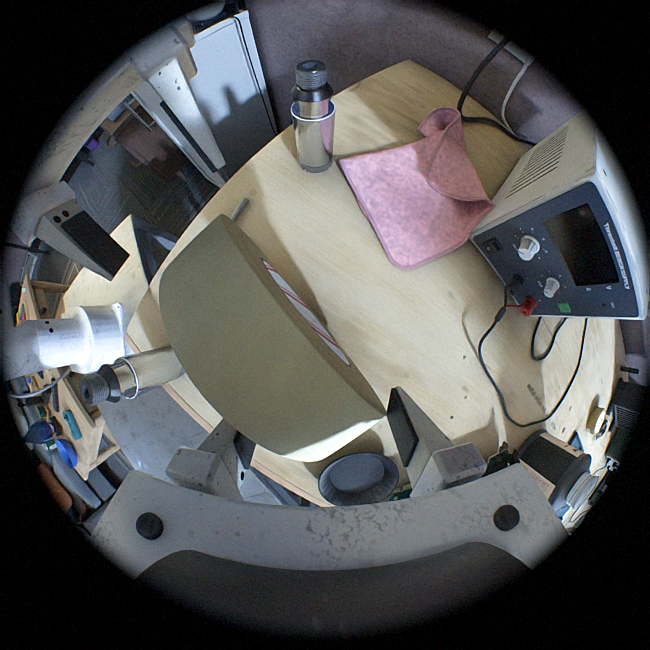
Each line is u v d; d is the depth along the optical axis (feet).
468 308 0.649
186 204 3.054
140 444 1.000
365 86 0.634
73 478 1.791
